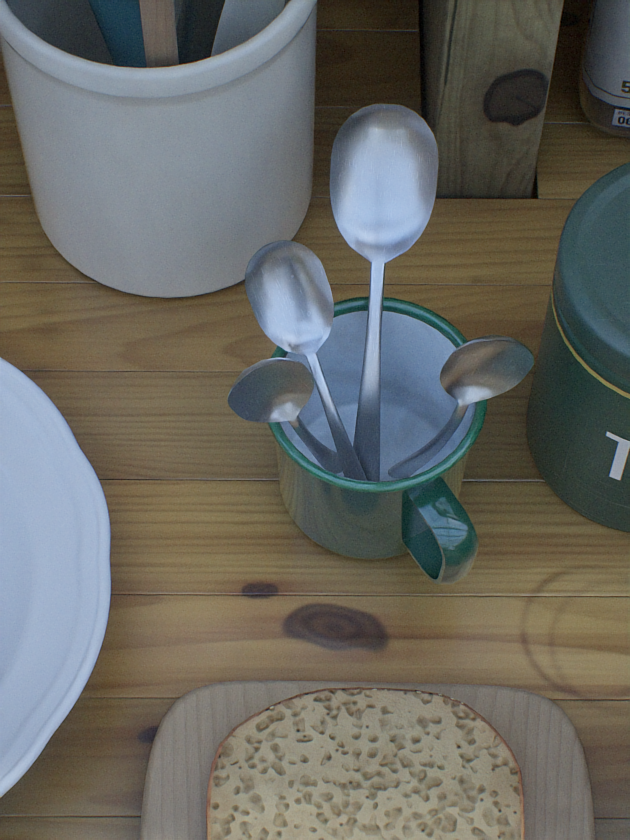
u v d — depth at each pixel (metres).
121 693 0.806
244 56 0.760
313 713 0.765
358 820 0.745
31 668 0.765
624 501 0.818
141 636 0.818
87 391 0.872
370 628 0.820
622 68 0.892
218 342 0.884
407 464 0.823
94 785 0.787
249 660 0.813
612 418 0.770
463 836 0.743
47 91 0.785
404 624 0.821
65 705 0.750
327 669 0.811
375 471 0.821
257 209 0.857
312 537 0.832
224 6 0.806
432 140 0.782
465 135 0.885
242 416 0.752
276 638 0.818
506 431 0.864
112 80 0.756
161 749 0.777
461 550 0.775
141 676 0.809
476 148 0.893
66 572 0.784
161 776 0.772
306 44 0.804
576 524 0.843
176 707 0.785
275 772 0.754
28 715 0.753
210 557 0.835
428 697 0.769
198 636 0.818
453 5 0.812
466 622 0.822
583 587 0.829
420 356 0.827
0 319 0.889
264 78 0.785
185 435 0.862
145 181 0.815
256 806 0.748
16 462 0.808
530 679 0.810
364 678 0.810
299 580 0.830
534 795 0.769
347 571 0.832
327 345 0.822
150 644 0.816
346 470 0.810
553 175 0.929
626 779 0.790
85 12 0.891
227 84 0.769
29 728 0.749
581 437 0.797
